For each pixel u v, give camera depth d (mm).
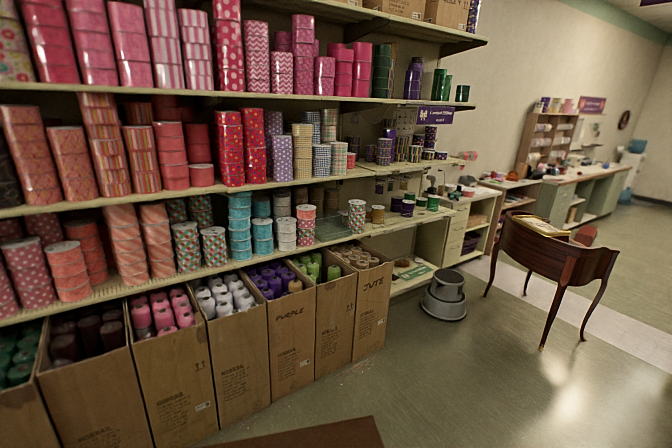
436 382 2235
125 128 1474
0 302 1400
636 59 5771
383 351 2489
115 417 1472
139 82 1403
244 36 1628
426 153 2824
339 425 1442
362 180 2826
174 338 1503
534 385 2245
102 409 1425
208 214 1929
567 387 2241
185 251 1795
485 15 3287
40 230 1508
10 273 1428
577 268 2305
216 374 1708
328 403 2047
